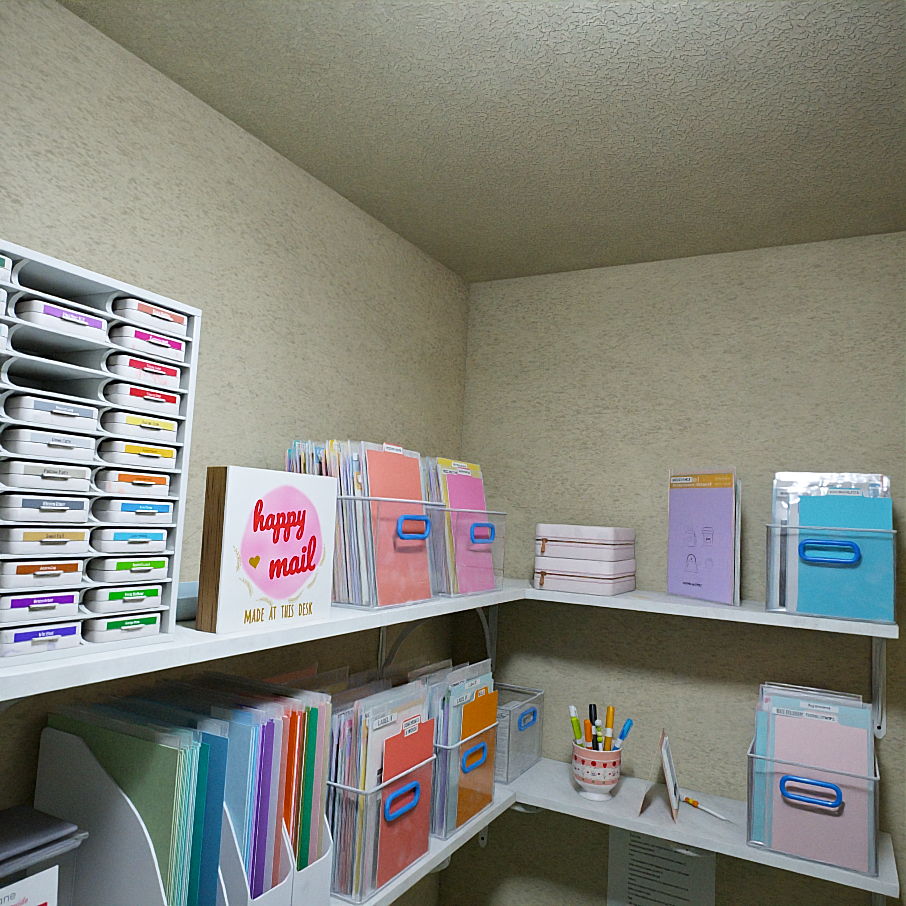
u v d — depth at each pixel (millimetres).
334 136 1149
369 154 1201
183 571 1040
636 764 1523
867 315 1405
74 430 622
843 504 1230
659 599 1372
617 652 1566
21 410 585
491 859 1653
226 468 782
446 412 1730
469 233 1513
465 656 1736
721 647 1468
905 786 1299
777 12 823
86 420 632
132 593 672
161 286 1005
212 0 852
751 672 1437
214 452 1091
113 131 937
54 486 605
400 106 1054
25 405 586
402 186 1312
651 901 1481
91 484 653
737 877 1411
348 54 940
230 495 779
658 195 1294
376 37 903
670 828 1273
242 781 812
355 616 945
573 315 1695
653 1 816
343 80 998
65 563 616
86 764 781
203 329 1071
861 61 901
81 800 779
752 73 935
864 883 1128
